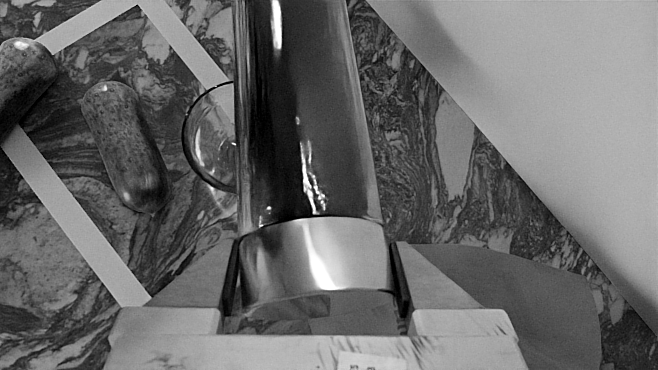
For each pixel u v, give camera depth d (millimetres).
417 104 538
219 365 95
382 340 102
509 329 119
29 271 438
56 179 461
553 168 479
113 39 503
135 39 506
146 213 466
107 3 511
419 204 510
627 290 507
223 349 98
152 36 510
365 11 556
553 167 478
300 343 100
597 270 524
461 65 493
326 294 121
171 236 465
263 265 126
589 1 329
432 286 135
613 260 494
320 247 123
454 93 536
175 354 96
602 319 511
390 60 546
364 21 553
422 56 540
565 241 526
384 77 540
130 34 507
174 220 469
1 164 456
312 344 100
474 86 498
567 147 443
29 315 429
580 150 431
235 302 459
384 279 129
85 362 428
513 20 397
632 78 340
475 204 520
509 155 527
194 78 506
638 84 339
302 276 120
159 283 453
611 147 399
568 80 390
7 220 445
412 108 536
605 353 503
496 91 474
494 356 100
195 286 130
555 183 492
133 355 96
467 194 521
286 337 102
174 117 493
